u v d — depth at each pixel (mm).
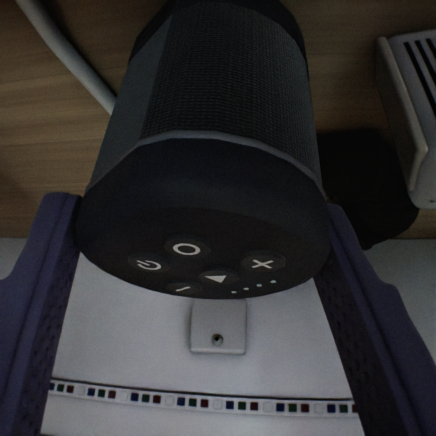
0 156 211
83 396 234
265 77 90
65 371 247
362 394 79
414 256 259
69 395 235
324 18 124
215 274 98
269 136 79
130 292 274
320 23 126
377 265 260
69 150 203
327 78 148
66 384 239
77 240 92
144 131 79
